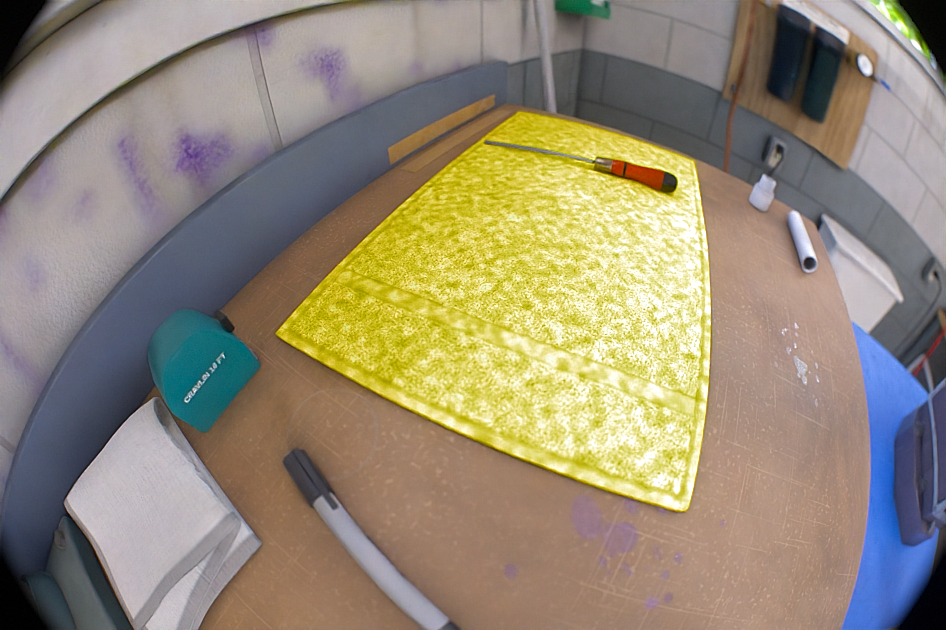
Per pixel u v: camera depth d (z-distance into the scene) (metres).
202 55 0.149
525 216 0.324
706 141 0.902
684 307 0.251
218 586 0.115
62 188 0.091
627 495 0.165
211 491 0.151
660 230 0.316
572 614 0.126
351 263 0.286
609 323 0.242
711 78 0.730
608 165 0.374
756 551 0.127
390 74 0.345
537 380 0.215
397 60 0.341
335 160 0.315
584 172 0.387
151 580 0.094
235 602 0.115
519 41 0.555
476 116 0.512
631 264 0.282
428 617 0.119
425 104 0.393
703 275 0.276
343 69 0.285
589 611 0.126
